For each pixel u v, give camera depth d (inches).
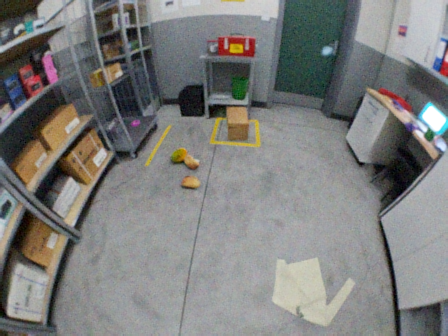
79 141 35.32
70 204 33.32
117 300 23.80
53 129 25.59
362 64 55.11
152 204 43.31
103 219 38.16
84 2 23.94
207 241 37.02
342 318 21.22
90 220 37.17
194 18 51.88
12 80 10.11
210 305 26.47
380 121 40.49
